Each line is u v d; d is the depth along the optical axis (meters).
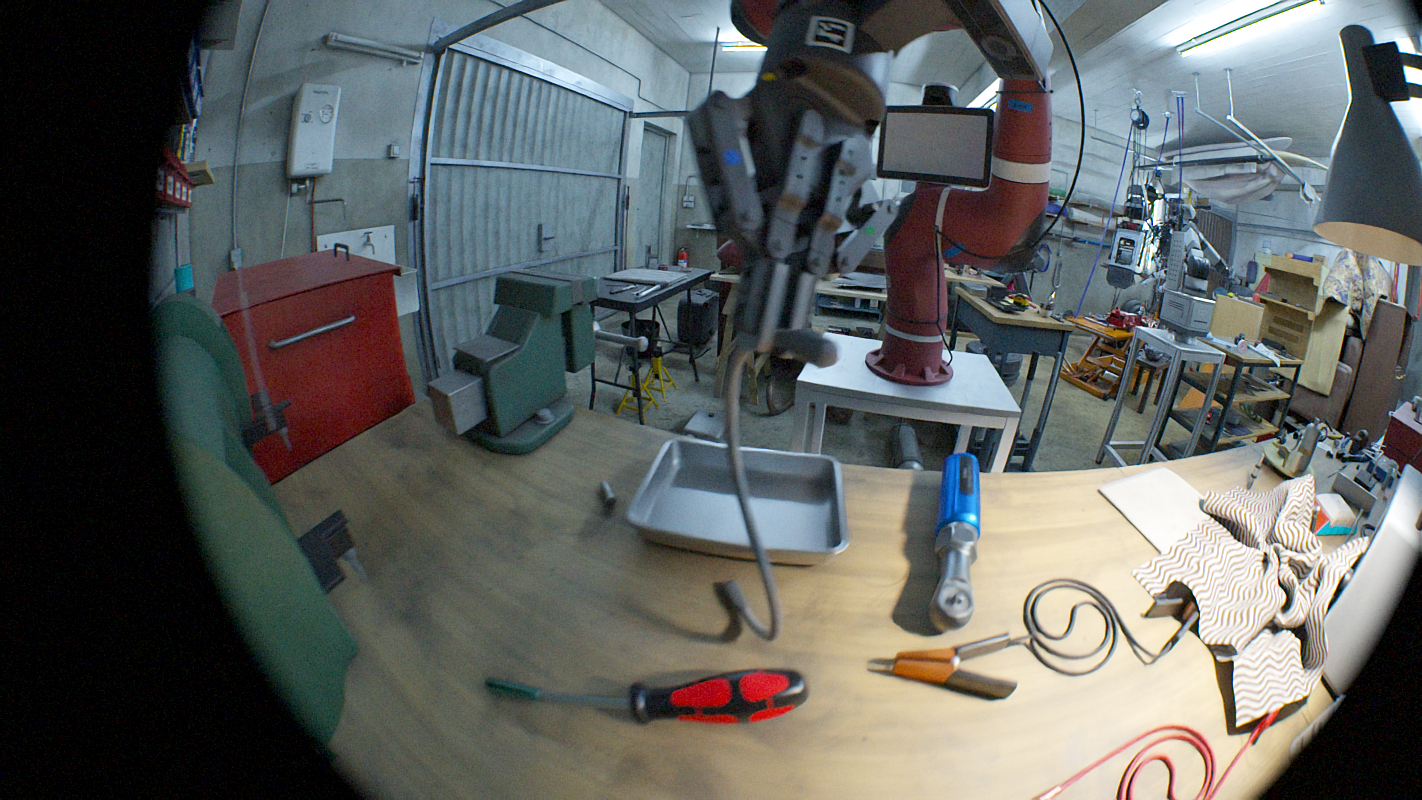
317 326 0.196
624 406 2.015
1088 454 1.895
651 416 2.064
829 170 0.187
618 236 3.680
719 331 2.984
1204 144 3.082
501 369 0.331
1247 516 0.182
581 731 0.100
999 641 0.179
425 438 0.289
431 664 0.083
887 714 0.146
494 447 0.319
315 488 0.121
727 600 0.233
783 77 0.173
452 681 0.083
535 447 0.349
